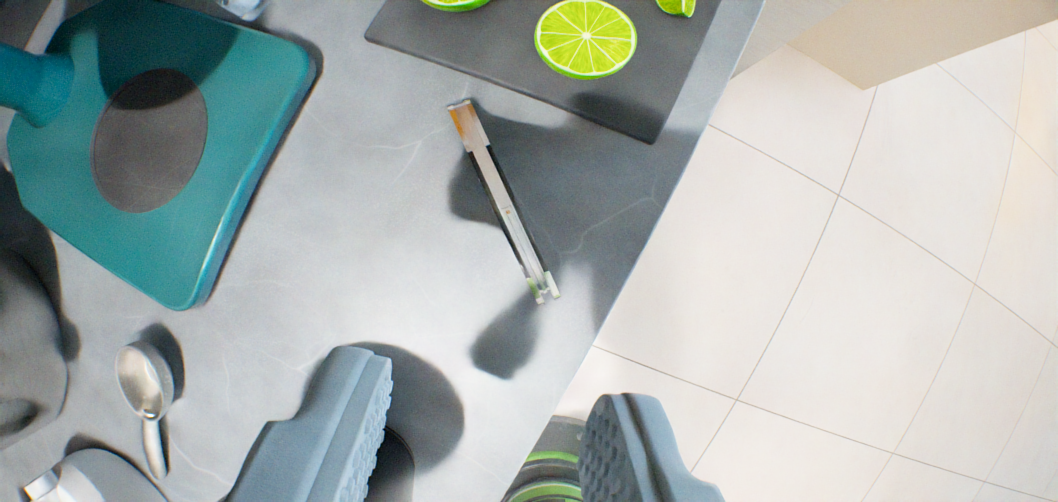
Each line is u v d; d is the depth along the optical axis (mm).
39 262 258
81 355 264
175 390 272
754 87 1196
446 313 285
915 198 1248
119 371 246
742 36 293
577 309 291
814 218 1221
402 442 278
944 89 1249
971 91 1260
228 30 244
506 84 276
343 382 80
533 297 289
